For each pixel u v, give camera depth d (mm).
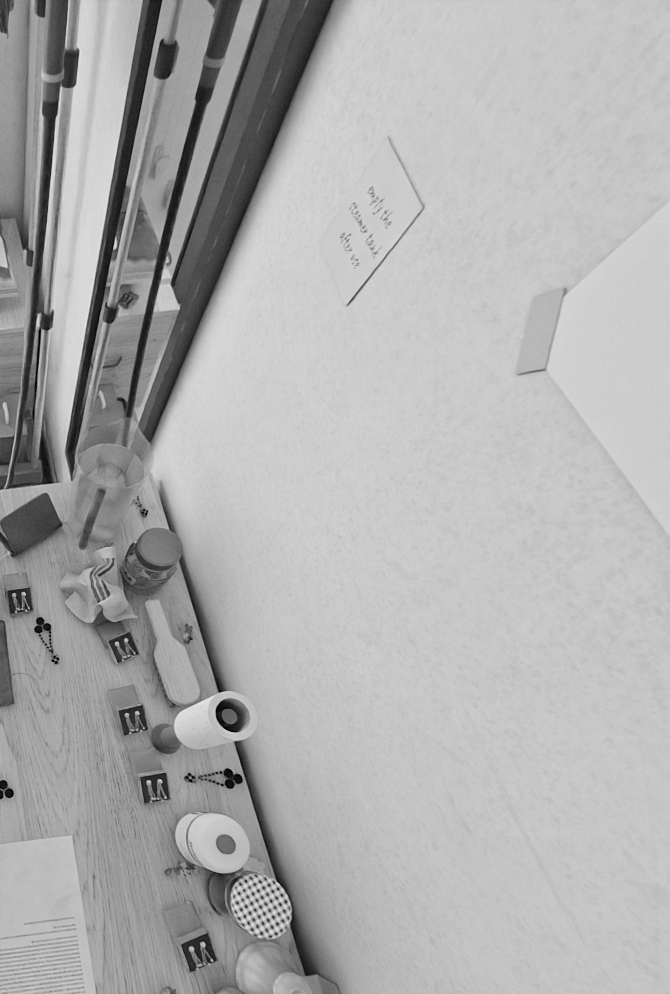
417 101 329
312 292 444
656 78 223
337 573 460
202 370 654
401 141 344
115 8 766
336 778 500
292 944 588
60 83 701
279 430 515
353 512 431
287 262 470
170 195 647
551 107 261
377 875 462
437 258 330
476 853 360
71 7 689
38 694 698
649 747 257
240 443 589
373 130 364
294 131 439
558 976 316
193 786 653
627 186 237
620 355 246
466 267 313
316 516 478
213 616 717
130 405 895
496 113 286
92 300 1002
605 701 272
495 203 292
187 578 787
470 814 361
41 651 722
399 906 440
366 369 398
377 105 358
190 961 572
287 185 457
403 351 364
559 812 303
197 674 707
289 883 613
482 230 301
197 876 615
